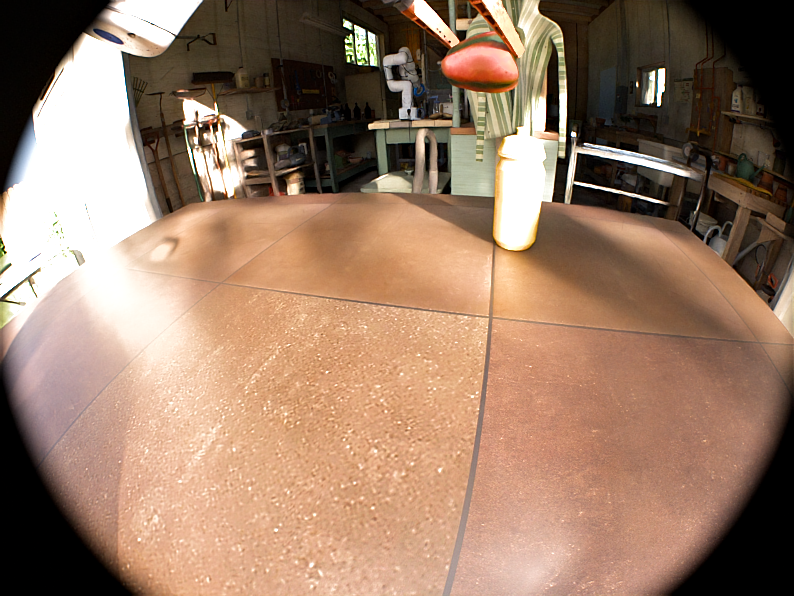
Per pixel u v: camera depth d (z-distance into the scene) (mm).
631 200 2481
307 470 186
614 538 119
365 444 204
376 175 4527
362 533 148
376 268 431
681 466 143
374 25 4849
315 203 760
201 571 111
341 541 143
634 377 226
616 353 255
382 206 687
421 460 191
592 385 228
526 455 185
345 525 152
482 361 268
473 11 4604
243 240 576
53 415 186
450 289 373
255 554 129
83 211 959
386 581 121
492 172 1162
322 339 307
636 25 2346
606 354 256
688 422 172
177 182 1940
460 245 481
